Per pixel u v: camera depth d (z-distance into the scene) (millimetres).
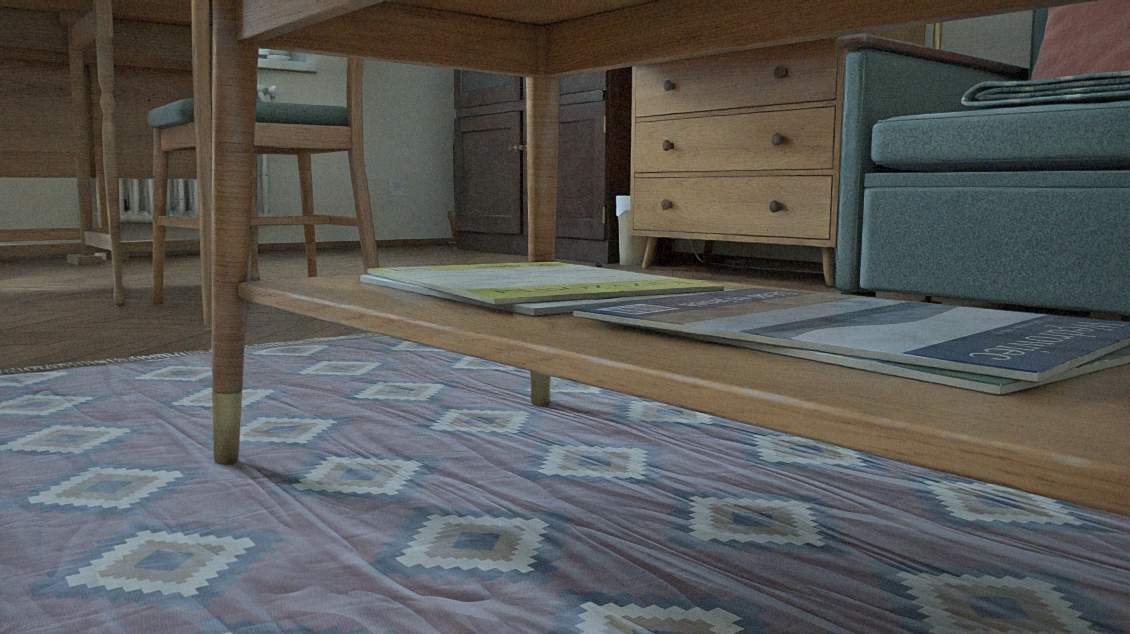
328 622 545
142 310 2031
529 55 998
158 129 2075
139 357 1434
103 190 2609
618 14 913
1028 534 691
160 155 2086
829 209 2584
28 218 3522
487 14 944
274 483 805
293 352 1473
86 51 2336
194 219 1887
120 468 844
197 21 1760
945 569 627
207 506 744
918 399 367
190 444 929
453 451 912
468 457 892
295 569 622
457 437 964
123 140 2668
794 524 713
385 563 634
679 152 3031
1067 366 401
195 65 1784
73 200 3614
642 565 632
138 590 584
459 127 4210
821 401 362
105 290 2445
